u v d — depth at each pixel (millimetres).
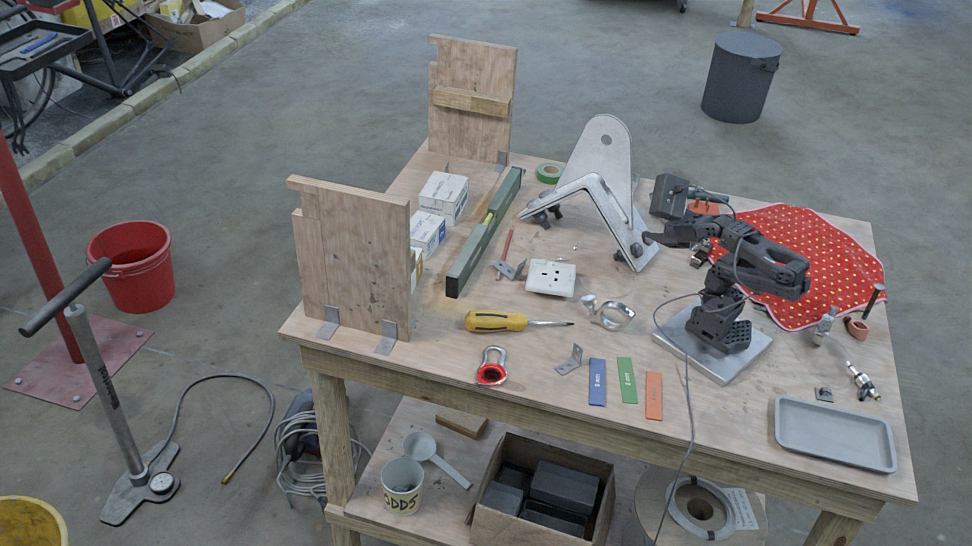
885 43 4563
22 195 1881
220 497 1912
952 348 2468
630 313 1258
